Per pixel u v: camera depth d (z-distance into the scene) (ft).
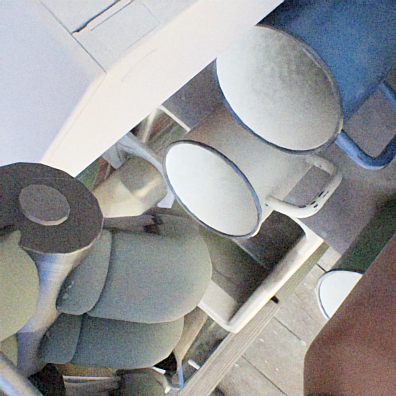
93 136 0.751
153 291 0.331
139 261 0.326
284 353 9.065
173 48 0.648
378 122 1.596
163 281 0.331
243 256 6.263
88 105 0.545
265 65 1.516
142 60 0.553
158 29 0.519
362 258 1.566
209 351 7.974
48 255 0.298
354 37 1.288
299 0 1.306
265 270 6.250
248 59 1.480
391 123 1.574
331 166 1.674
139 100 0.802
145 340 0.389
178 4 0.533
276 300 6.452
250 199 1.845
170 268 0.332
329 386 0.959
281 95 1.518
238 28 1.011
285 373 9.395
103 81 0.505
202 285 0.346
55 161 0.680
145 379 0.437
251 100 1.485
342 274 1.734
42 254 0.297
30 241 0.298
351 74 1.277
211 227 1.798
